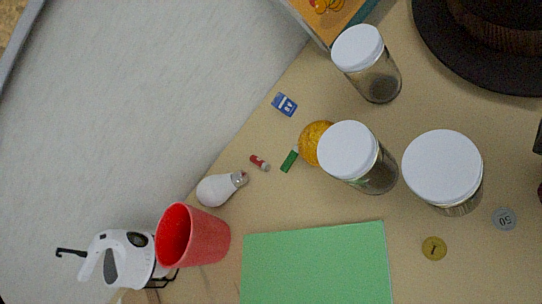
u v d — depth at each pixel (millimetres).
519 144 254
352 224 332
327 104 441
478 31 291
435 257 268
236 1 429
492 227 245
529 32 238
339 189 372
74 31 341
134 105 440
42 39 324
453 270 254
